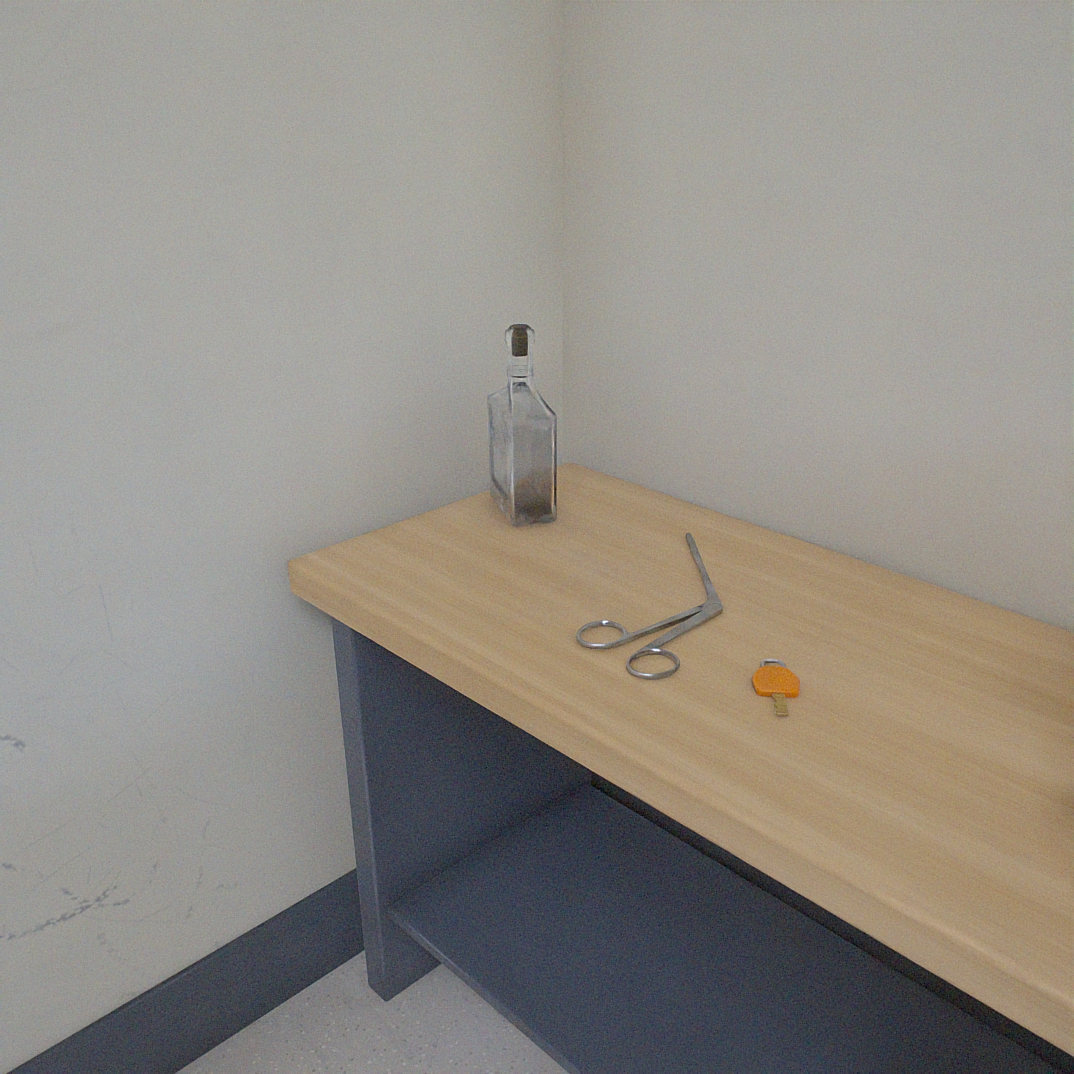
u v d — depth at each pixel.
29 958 0.804
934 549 0.792
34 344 0.675
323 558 0.836
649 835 1.043
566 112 0.922
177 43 0.682
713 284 0.865
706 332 0.884
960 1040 0.824
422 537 0.871
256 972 0.963
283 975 0.989
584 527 0.887
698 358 0.898
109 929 0.847
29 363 0.676
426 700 0.915
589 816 1.070
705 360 0.893
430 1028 0.973
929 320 0.742
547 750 1.058
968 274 0.713
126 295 0.707
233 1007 0.956
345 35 0.761
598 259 0.946
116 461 0.736
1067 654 0.693
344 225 0.807
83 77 0.649
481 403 0.960
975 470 0.750
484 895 0.971
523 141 0.904
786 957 0.901
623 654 0.698
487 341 0.943
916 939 0.489
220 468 0.794
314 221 0.788
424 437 0.924
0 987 0.794
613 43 0.865
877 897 0.499
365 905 0.966
